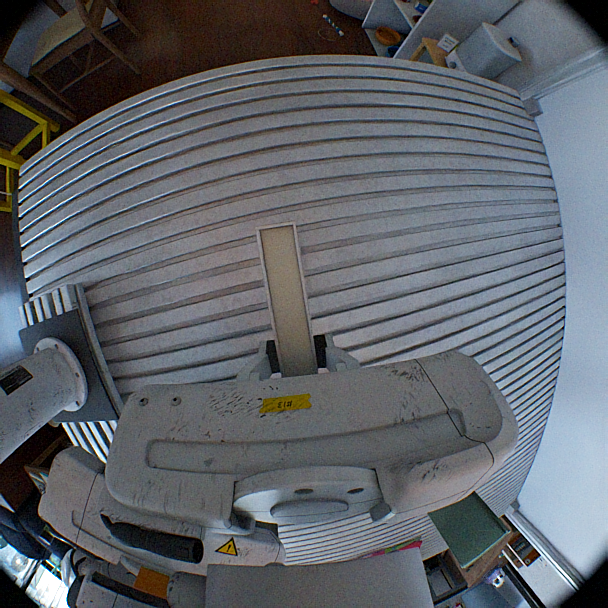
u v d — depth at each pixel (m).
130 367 0.333
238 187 0.315
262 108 0.299
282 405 0.110
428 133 0.330
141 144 0.286
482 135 0.339
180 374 0.344
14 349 0.902
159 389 0.123
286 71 0.291
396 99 0.316
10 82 0.268
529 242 0.397
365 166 0.329
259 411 0.108
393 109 0.318
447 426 0.090
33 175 0.257
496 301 0.397
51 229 0.289
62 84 0.695
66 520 0.081
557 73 0.196
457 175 0.346
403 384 0.112
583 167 0.273
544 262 0.397
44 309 0.263
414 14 0.560
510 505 0.559
